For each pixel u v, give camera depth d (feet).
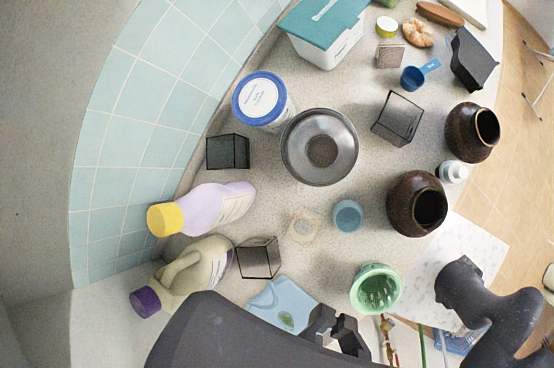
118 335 0.954
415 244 1.195
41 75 0.353
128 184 1.163
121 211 1.212
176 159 1.480
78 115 0.636
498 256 1.133
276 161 1.543
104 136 0.825
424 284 1.497
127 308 1.235
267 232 1.581
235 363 0.200
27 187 0.477
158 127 1.147
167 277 1.049
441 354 2.398
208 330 0.232
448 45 0.995
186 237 1.875
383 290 1.149
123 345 0.908
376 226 1.303
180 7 0.718
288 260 1.528
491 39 0.759
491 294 0.700
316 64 1.371
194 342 0.201
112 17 0.491
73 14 0.322
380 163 1.288
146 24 0.647
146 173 1.270
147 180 1.315
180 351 0.173
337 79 1.365
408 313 1.537
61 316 0.680
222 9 0.923
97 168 0.875
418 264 1.536
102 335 0.848
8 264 0.353
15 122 0.317
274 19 1.328
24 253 0.491
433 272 1.468
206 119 1.510
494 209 2.768
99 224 1.056
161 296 0.986
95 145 0.797
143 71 0.817
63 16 0.287
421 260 1.526
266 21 1.281
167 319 1.414
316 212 1.450
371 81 1.278
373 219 1.311
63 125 0.579
